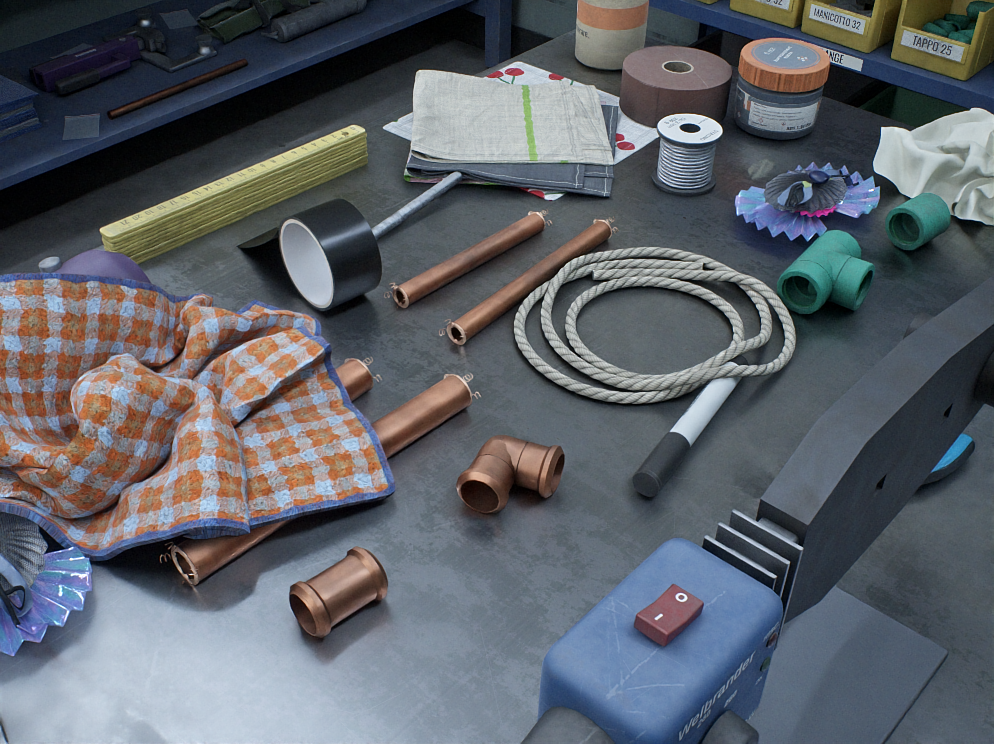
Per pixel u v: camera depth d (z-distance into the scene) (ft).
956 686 1.869
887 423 1.620
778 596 1.430
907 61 6.931
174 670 1.872
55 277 2.198
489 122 3.286
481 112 3.335
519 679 1.868
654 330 2.606
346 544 2.090
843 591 1.995
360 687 1.852
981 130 3.101
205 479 1.988
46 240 8.102
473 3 10.159
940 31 7.041
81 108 8.143
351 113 9.687
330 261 2.507
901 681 1.851
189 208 2.818
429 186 3.093
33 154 7.616
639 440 2.319
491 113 3.331
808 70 3.205
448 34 10.944
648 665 1.330
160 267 2.775
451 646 1.917
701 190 3.077
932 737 1.795
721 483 2.226
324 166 3.072
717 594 1.417
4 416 2.079
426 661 1.893
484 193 3.068
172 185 8.718
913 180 3.058
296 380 2.292
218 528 1.963
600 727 1.317
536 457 2.154
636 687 1.305
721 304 2.654
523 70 3.662
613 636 1.361
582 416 2.373
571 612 1.976
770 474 2.248
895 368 1.711
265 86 10.065
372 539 2.100
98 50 8.524
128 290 2.304
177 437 2.061
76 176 8.803
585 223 2.958
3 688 1.841
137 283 2.321
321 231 2.515
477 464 2.141
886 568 2.064
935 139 3.284
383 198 3.041
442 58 10.571
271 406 2.256
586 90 3.473
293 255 2.679
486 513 2.155
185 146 9.198
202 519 1.950
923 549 2.101
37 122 7.867
